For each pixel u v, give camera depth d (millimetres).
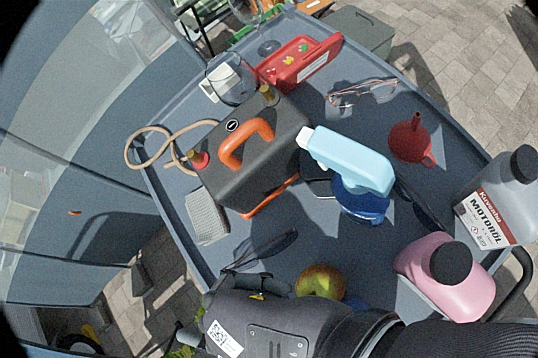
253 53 608
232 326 157
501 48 1232
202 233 501
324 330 136
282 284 226
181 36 713
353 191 267
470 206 316
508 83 1176
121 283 1584
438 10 1441
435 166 427
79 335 1381
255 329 149
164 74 800
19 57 384
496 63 1227
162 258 1532
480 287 205
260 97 405
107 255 1288
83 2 426
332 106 512
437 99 1303
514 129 1114
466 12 1373
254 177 392
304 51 560
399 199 433
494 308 940
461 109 1246
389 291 399
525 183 193
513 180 208
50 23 396
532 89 1106
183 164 577
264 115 394
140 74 739
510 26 1234
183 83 878
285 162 416
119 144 878
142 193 1134
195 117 603
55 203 812
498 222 258
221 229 491
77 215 949
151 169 604
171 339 1216
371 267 418
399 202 432
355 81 512
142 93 797
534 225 198
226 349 159
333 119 504
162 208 538
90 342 1431
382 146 464
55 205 819
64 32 451
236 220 507
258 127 339
